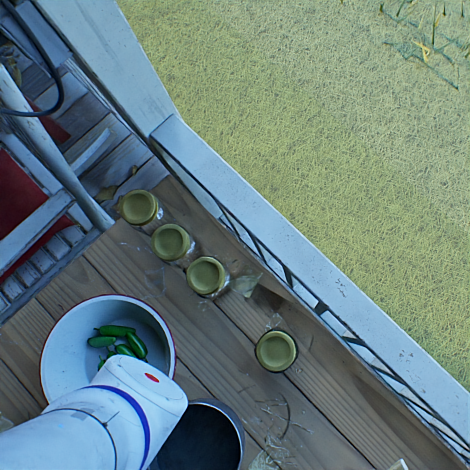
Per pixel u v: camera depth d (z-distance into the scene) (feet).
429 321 5.593
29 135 2.934
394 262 5.752
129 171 6.026
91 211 4.116
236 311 3.152
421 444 2.954
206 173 2.880
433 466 2.925
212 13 6.547
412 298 5.655
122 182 5.996
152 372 2.548
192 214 3.302
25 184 4.420
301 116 6.189
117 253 3.252
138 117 2.737
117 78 2.359
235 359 3.085
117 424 1.893
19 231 3.587
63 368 2.931
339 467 2.934
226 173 2.878
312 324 3.125
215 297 3.175
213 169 2.885
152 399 2.212
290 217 5.898
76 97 6.264
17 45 1.841
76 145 6.116
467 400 2.571
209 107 6.241
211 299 3.178
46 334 3.142
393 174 5.995
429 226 5.841
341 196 5.945
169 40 6.468
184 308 3.163
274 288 3.181
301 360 3.076
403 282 5.698
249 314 3.146
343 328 5.009
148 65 2.466
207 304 3.165
